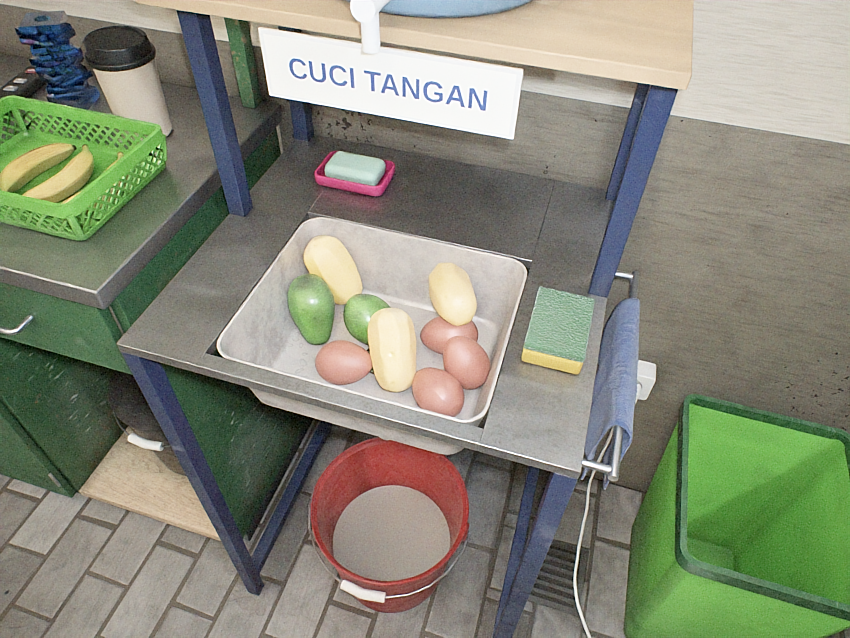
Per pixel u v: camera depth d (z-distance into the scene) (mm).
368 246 886
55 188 794
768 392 1141
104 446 1407
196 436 1019
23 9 1034
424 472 1303
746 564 1309
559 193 935
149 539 1380
